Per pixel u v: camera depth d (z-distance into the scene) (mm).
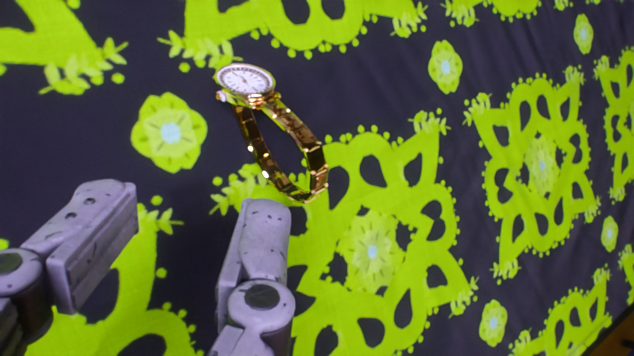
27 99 173
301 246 243
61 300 94
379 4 271
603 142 431
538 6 366
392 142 279
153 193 200
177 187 206
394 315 283
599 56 424
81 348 185
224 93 199
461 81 314
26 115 173
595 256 426
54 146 179
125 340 194
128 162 194
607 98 434
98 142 187
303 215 244
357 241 265
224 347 76
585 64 409
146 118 198
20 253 88
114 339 192
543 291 377
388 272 279
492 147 335
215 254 216
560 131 387
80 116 183
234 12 220
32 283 85
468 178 320
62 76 180
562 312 394
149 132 199
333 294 256
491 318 338
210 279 215
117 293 192
